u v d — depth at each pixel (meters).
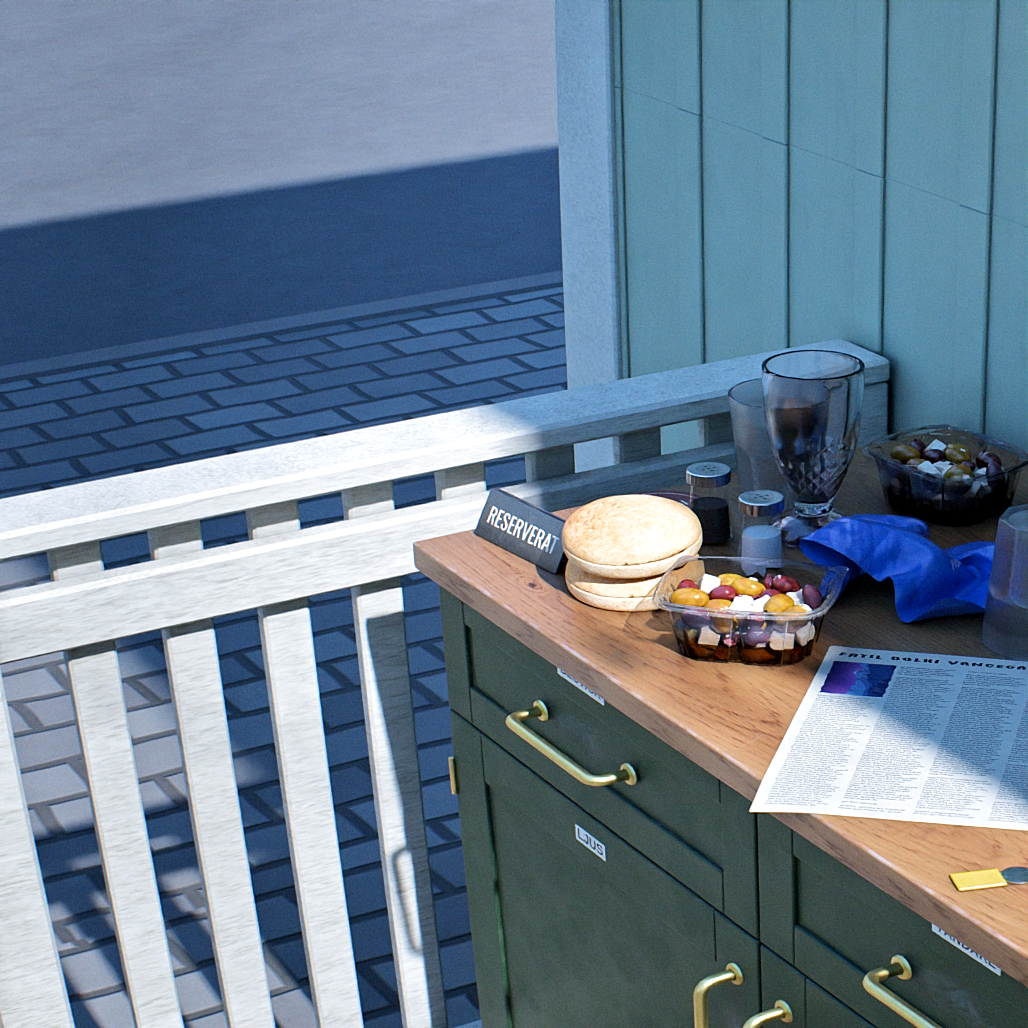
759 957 1.960
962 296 2.463
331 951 2.520
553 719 2.146
